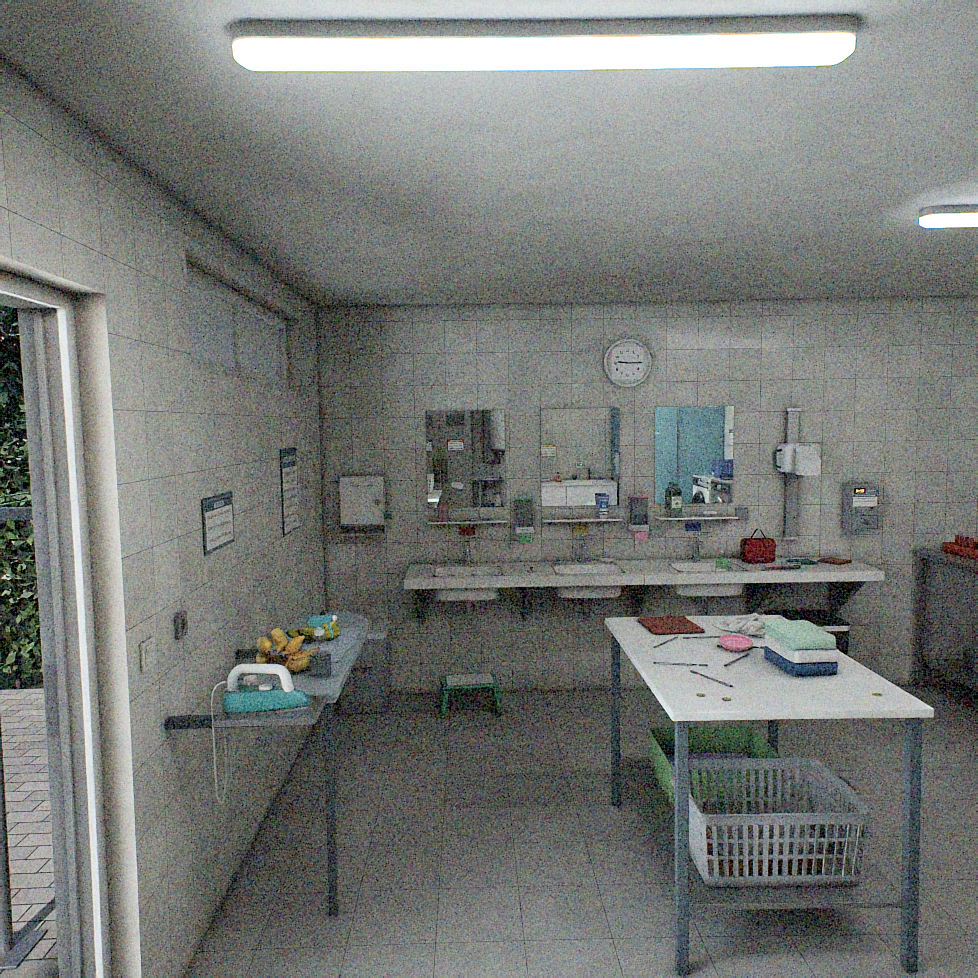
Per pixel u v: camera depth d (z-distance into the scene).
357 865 3.060
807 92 1.789
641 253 3.427
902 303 4.823
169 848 2.366
